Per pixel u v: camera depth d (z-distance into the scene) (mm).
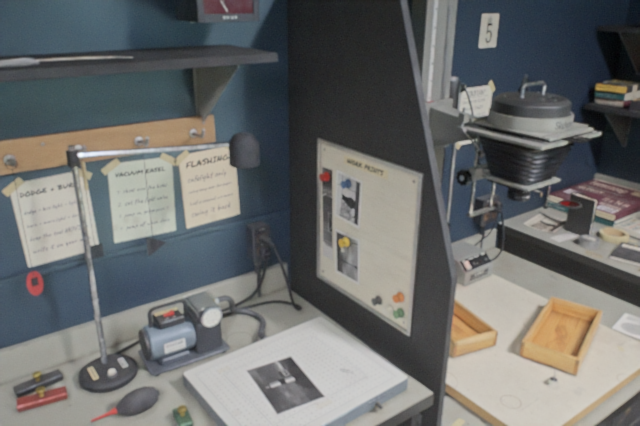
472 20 1885
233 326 1522
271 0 1429
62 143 1217
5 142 1152
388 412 1215
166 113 1354
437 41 1629
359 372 1285
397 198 1263
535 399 1415
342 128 1377
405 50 1154
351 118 1341
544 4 2088
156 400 1207
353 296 1478
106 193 1325
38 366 1333
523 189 1427
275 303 1636
